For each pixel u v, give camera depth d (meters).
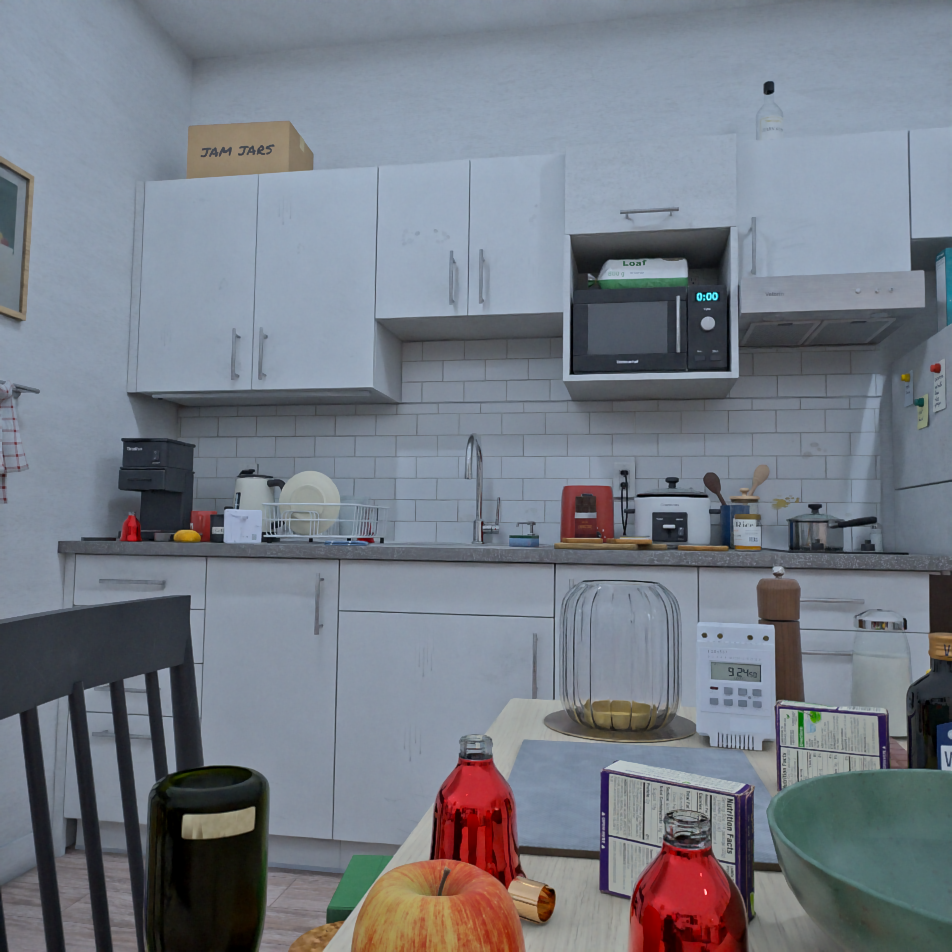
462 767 0.513
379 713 2.299
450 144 3.018
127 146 2.815
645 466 2.802
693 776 0.501
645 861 0.492
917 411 2.403
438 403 2.944
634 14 2.914
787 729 0.712
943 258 2.370
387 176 2.697
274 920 2.062
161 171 3.018
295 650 2.355
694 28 2.889
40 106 2.403
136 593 2.455
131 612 0.863
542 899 0.476
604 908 0.486
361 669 2.317
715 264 2.778
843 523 2.397
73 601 2.493
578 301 2.523
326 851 2.364
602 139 2.919
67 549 2.467
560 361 2.879
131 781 0.835
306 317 2.712
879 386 2.688
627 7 2.876
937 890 0.477
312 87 3.131
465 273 2.627
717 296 2.450
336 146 3.097
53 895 0.699
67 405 2.518
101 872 0.764
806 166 2.464
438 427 2.939
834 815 0.501
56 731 2.471
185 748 0.941
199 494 3.083
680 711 1.027
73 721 0.773
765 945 0.445
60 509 2.487
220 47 3.148
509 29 3.009
